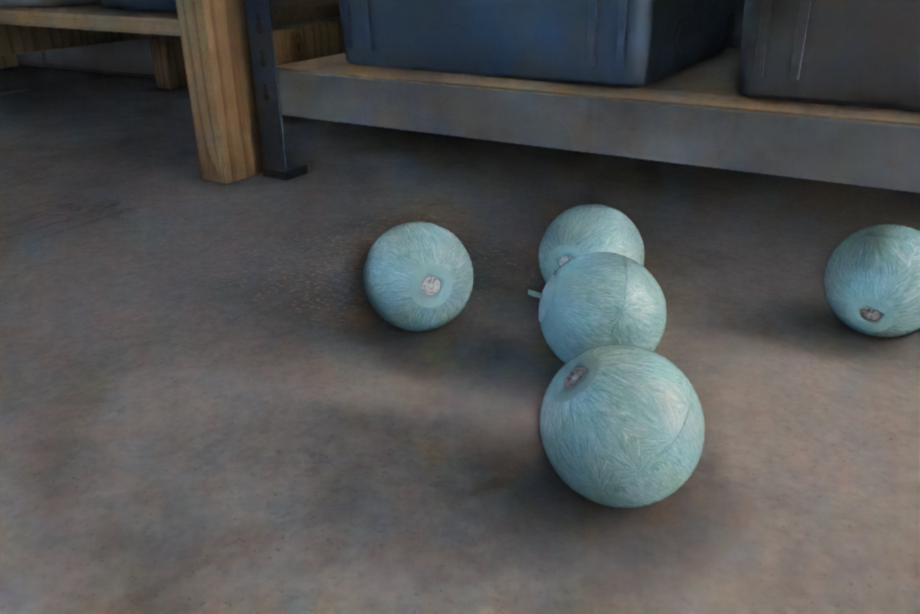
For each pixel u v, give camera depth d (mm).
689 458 367
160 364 542
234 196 901
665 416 358
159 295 648
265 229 796
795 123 652
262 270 697
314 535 385
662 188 918
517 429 467
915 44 636
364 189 923
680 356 547
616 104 721
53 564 368
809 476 424
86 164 1036
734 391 505
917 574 358
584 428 362
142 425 474
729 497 409
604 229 571
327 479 425
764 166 677
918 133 611
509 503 406
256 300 638
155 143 1142
